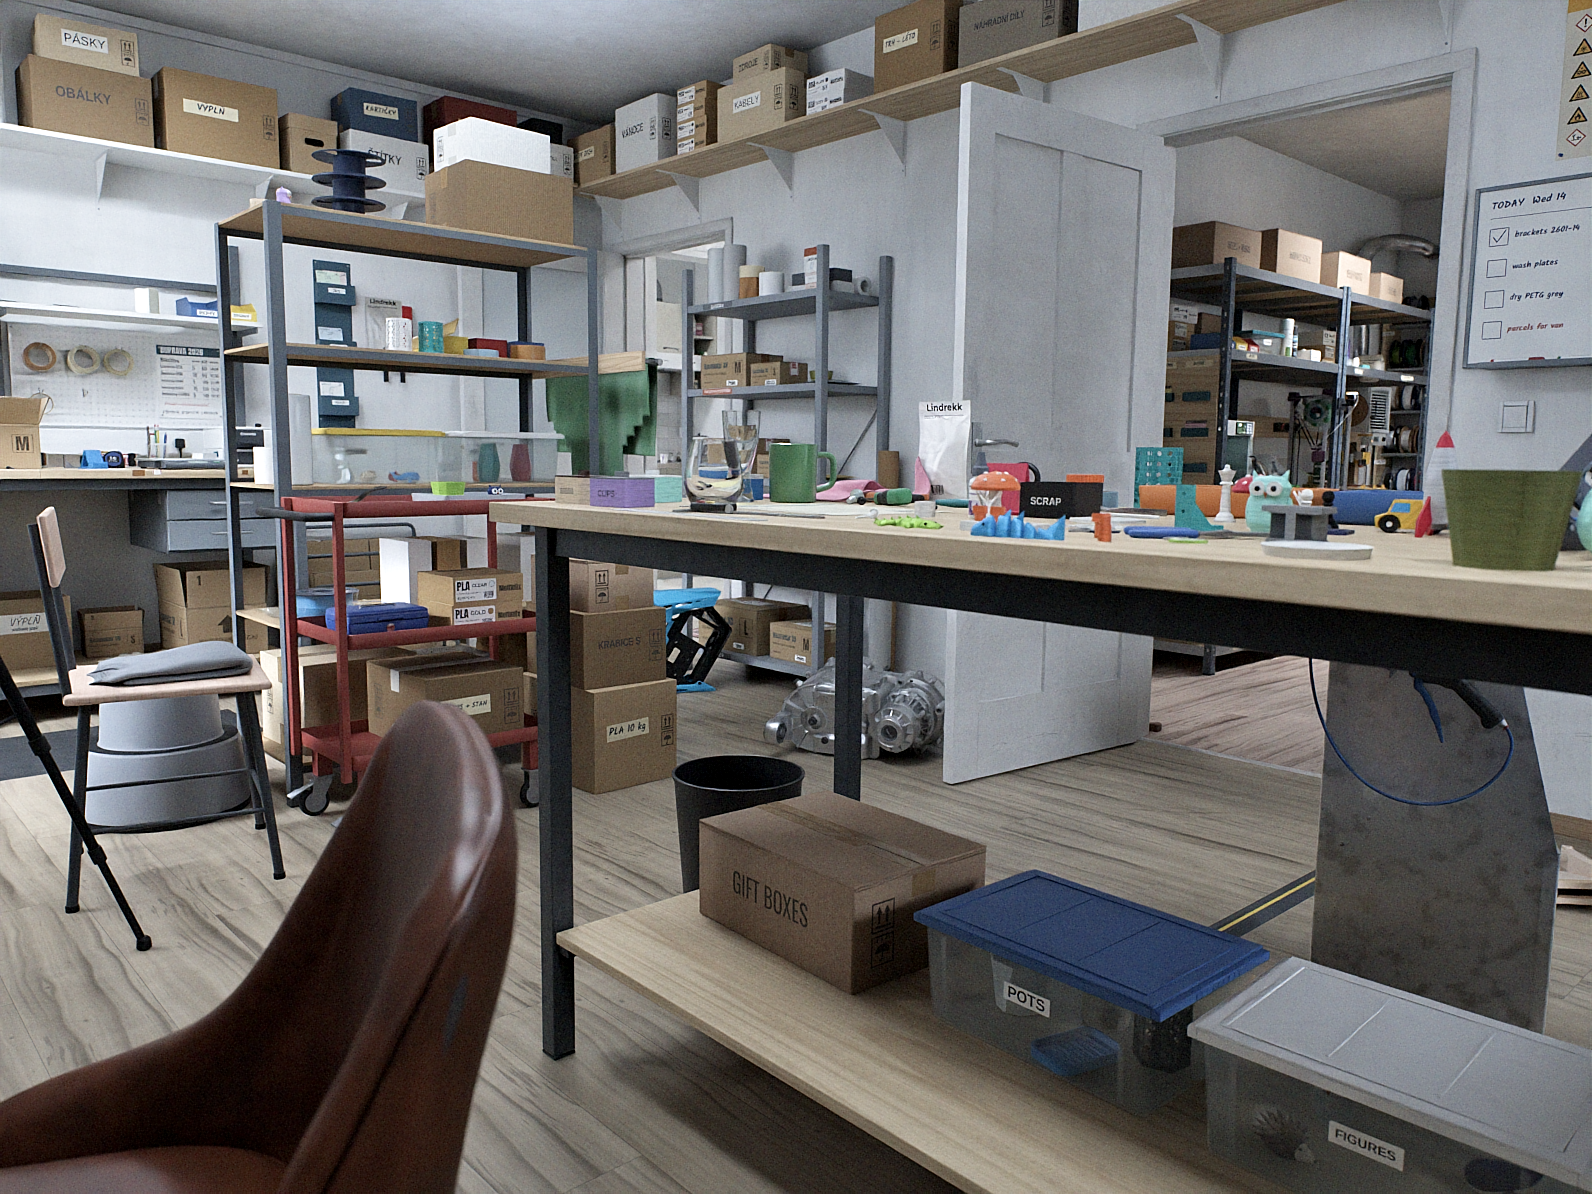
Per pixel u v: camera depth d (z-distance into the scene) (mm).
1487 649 826
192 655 2641
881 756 3775
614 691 3328
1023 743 3617
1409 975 1740
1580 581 761
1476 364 3117
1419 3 3170
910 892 1681
